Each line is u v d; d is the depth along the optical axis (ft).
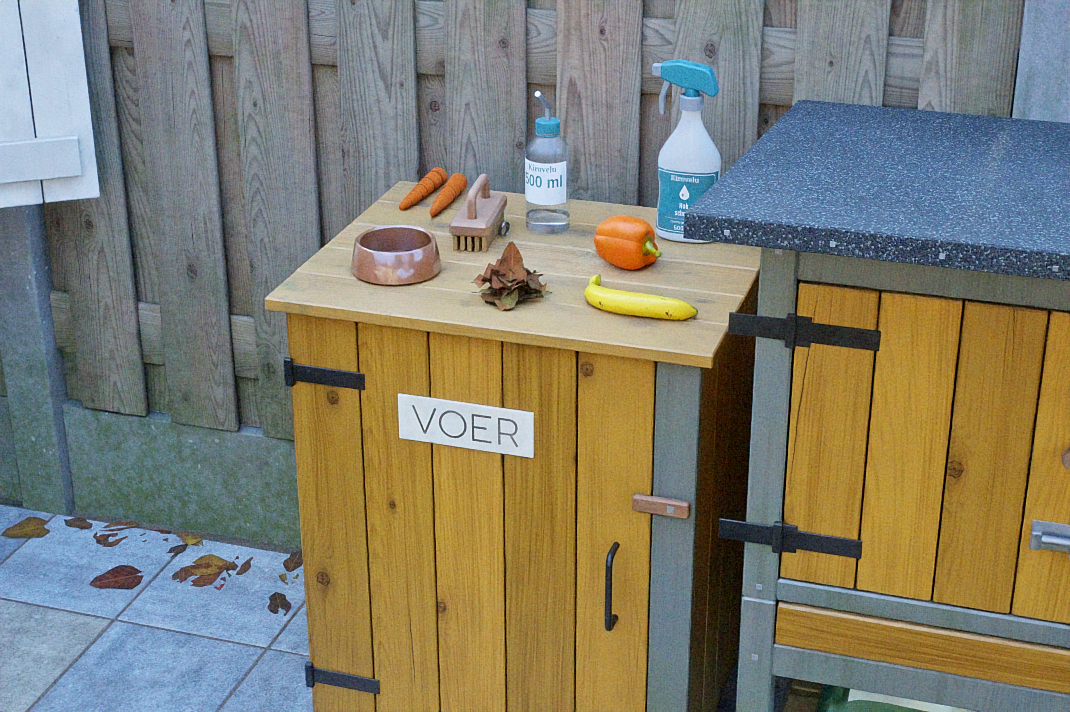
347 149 9.978
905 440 7.179
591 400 7.967
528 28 9.415
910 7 8.813
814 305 7.061
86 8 10.121
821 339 7.098
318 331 8.262
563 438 8.092
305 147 10.055
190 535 11.363
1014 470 7.085
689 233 6.706
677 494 8.027
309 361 8.346
